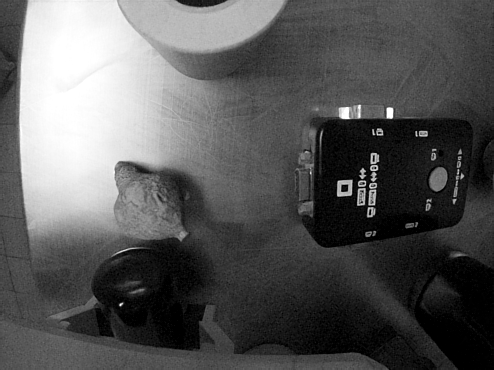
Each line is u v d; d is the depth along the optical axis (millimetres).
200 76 112
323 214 133
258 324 174
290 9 131
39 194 137
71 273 150
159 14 60
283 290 170
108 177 140
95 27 121
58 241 145
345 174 129
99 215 145
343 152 126
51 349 84
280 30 133
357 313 183
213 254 158
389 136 127
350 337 188
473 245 185
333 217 134
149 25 60
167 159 142
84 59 124
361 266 173
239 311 170
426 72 147
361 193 132
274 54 136
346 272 172
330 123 123
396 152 128
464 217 177
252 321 173
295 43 136
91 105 131
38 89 124
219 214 153
